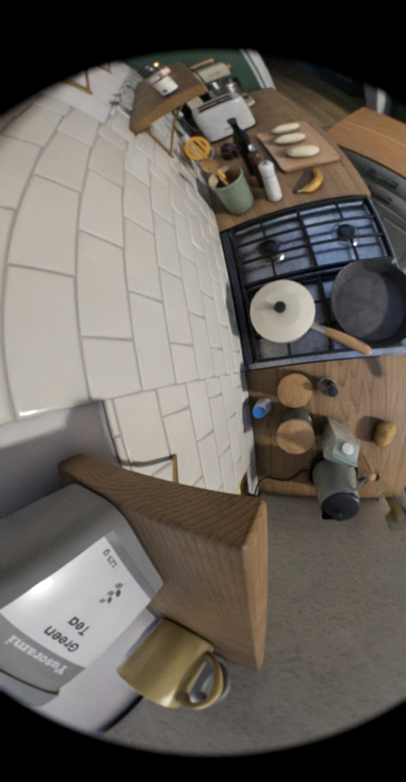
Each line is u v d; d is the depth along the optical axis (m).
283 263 0.515
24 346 0.113
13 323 0.102
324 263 0.454
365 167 0.297
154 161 0.228
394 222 0.479
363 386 0.481
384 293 0.364
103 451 0.188
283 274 0.495
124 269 0.209
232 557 0.051
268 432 0.671
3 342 0.097
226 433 0.472
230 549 0.051
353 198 0.302
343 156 0.241
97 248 0.166
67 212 0.119
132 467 0.213
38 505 0.080
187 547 0.062
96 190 0.141
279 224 0.475
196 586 0.071
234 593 0.058
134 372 0.226
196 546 0.059
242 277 0.558
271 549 0.460
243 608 0.059
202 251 0.426
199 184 0.444
